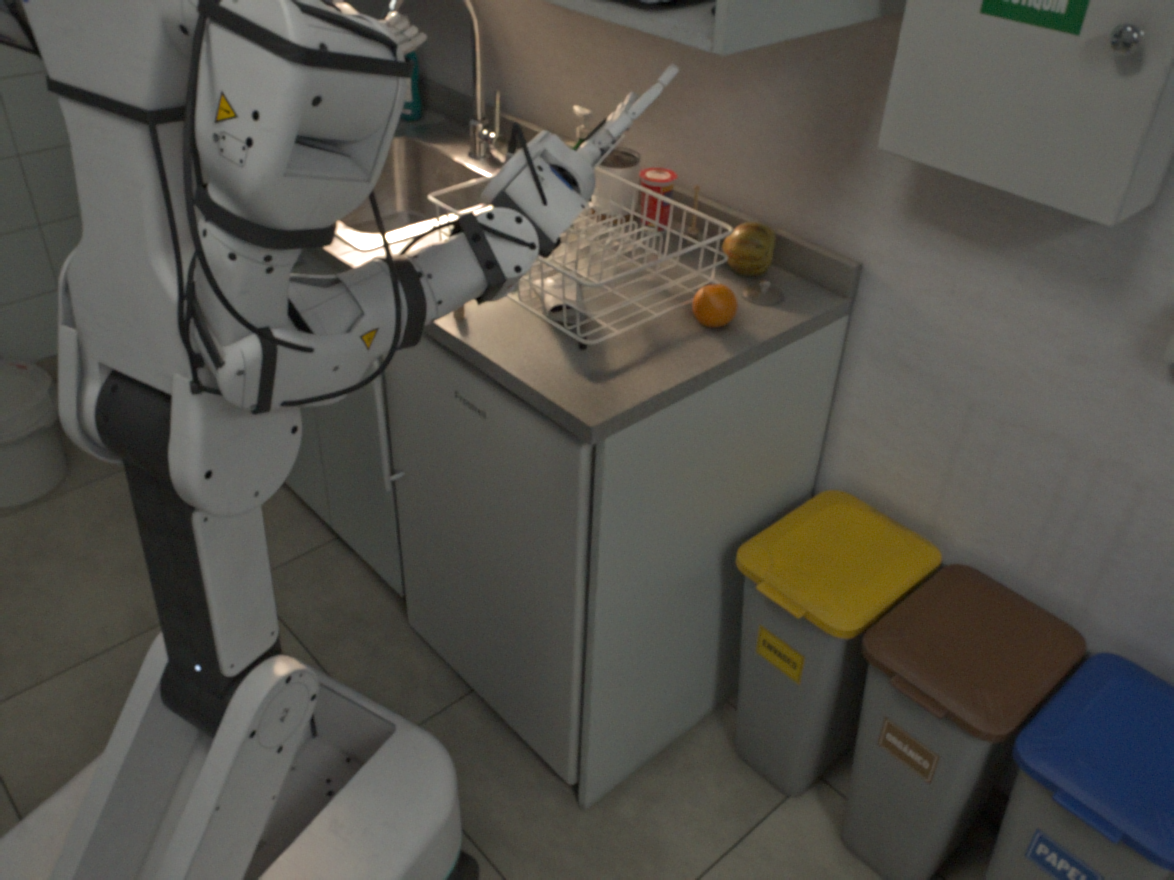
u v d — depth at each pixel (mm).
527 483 1593
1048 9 1187
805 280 1747
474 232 1047
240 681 1274
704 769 1985
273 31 750
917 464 1745
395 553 2133
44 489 2588
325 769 1704
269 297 890
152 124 882
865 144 1590
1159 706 1464
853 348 1757
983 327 1552
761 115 1721
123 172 931
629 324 1601
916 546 1736
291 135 772
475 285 1055
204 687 1277
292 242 847
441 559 1951
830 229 1700
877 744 1651
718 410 1571
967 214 1503
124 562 2405
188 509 1110
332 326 984
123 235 967
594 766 1841
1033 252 1447
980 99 1288
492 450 1639
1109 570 1542
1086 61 1176
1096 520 1528
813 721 1774
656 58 1853
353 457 2113
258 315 897
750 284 1728
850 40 1542
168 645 1279
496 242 1060
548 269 1697
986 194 1469
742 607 1967
